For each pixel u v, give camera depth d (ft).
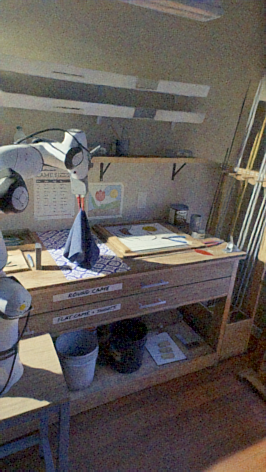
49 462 5.096
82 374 6.189
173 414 6.530
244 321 7.917
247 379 7.390
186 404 6.769
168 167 7.768
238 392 7.196
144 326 7.001
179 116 7.012
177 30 6.743
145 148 7.316
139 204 7.748
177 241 6.747
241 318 8.252
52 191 6.686
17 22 5.521
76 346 6.779
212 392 7.116
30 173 3.607
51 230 6.989
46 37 5.760
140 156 6.920
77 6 5.821
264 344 7.396
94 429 6.109
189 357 7.403
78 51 6.047
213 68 7.400
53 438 5.912
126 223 7.441
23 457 5.607
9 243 6.041
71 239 5.418
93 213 7.279
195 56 7.107
